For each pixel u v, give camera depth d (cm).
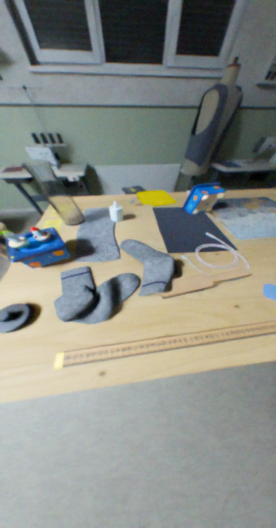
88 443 63.9
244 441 64.5
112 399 73.9
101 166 168.8
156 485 56.7
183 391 76.2
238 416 69.9
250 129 154.1
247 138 161.8
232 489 56.2
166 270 28.7
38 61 107.3
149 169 174.6
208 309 26.0
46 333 23.0
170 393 75.6
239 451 62.6
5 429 66.7
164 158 171.7
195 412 70.8
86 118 131.7
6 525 51.0
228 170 151.4
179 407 72.0
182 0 92.6
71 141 146.3
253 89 126.4
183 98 126.7
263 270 32.8
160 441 64.4
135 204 57.3
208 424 68.0
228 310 25.9
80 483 56.9
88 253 36.4
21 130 134.3
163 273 28.3
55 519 51.8
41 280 30.5
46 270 32.5
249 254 36.6
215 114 108.4
